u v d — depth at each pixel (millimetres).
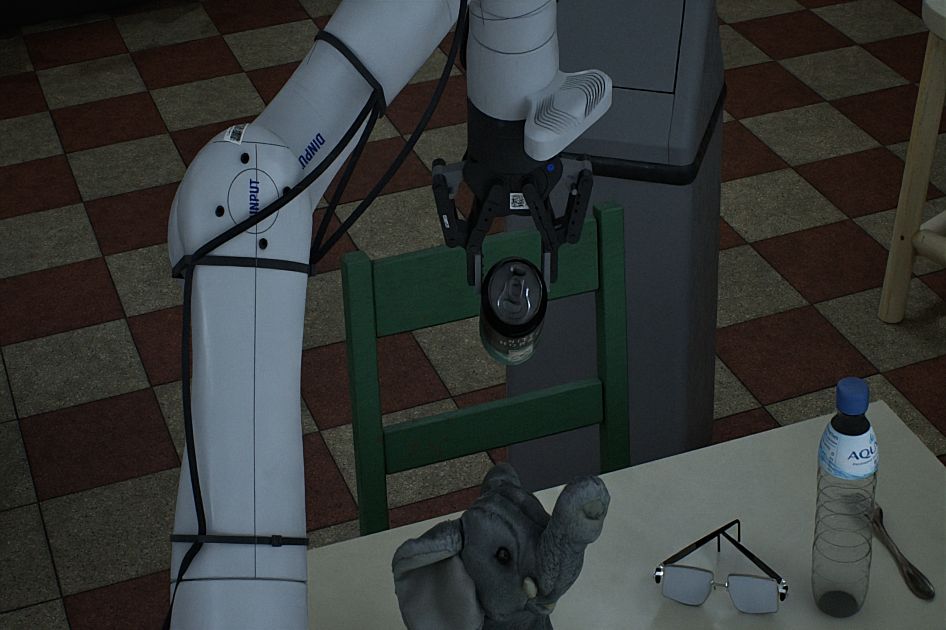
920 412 3716
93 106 5151
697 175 3138
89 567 3348
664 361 3210
